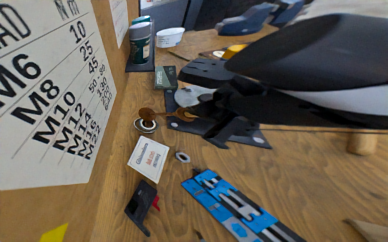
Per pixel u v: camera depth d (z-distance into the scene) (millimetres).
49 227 128
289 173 269
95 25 207
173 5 2169
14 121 87
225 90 176
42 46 106
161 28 2565
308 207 231
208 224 252
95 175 247
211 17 1542
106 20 259
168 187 314
